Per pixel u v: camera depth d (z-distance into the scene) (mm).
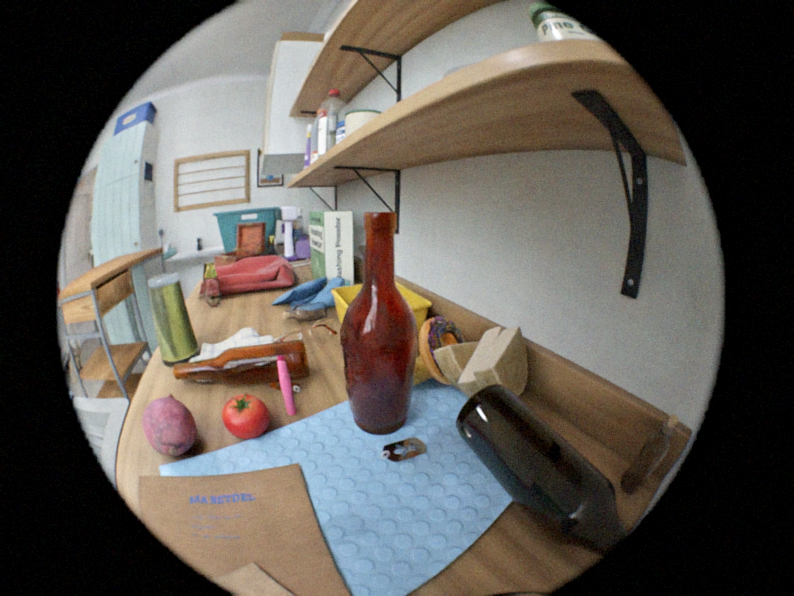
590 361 298
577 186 281
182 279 2165
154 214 1821
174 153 1761
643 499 132
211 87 1681
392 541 171
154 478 169
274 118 1023
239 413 262
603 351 279
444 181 519
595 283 284
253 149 2134
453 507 204
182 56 944
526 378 339
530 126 223
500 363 291
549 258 343
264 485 211
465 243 497
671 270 185
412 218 646
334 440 288
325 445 279
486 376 283
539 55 100
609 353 271
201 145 1875
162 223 1917
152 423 192
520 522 178
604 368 278
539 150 312
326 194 1308
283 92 991
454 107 206
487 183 421
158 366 385
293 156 1193
